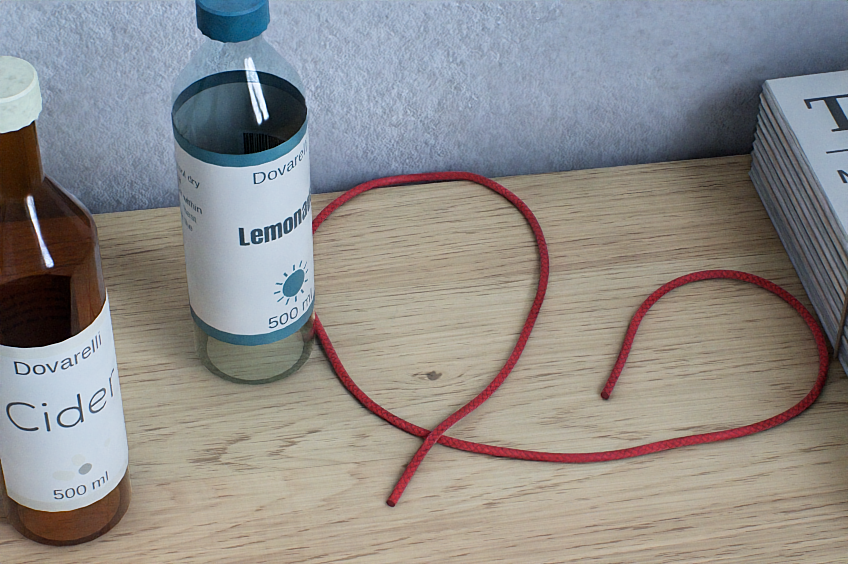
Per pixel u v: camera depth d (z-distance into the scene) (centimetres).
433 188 118.4
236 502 101.3
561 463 103.3
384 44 113.0
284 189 98.7
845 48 118.0
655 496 101.7
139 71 111.8
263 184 97.7
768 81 114.5
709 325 110.5
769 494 101.9
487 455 103.6
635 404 106.2
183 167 98.4
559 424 105.2
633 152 121.0
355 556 98.9
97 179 116.5
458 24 112.8
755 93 119.3
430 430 104.8
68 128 113.7
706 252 114.7
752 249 114.9
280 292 102.8
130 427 104.8
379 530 100.1
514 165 120.4
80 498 96.8
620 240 115.3
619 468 103.1
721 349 109.2
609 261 114.1
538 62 115.5
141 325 110.2
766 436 104.7
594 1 113.1
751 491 102.0
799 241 112.3
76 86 111.9
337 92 114.8
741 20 115.6
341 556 98.9
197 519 100.5
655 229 116.0
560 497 101.7
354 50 113.0
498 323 110.5
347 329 110.1
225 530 100.0
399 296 111.9
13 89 82.9
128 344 109.1
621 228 116.1
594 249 114.8
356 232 115.7
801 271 112.7
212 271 101.7
